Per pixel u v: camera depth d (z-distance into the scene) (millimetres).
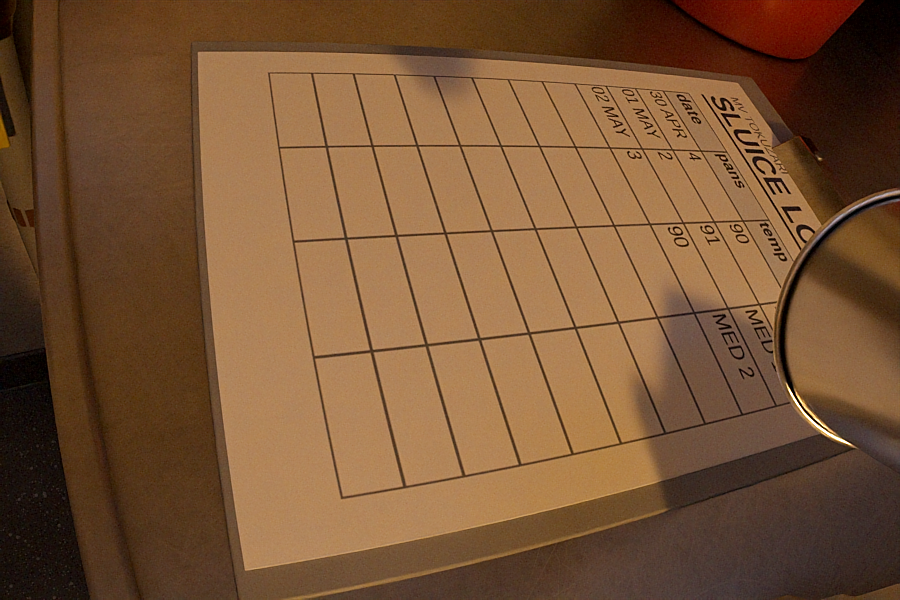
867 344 81
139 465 172
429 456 194
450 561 179
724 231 292
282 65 272
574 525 196
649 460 214
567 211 269
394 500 184
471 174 266
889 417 76
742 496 221
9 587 822
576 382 224
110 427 175
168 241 214
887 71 489
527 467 201
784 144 344
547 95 311
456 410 205
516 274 243
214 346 195
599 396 223
